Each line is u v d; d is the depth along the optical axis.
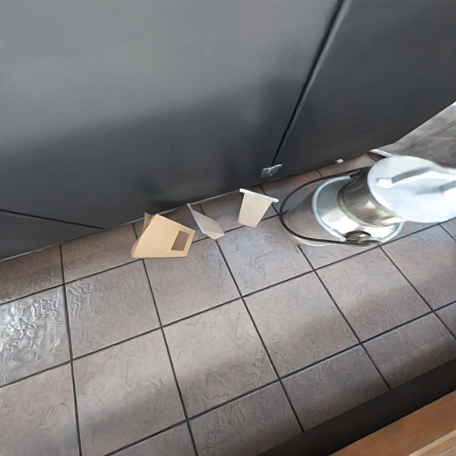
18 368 0.435
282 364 0.433
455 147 0.546
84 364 0.437
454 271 0.514
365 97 0.267
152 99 0.163
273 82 0.188
